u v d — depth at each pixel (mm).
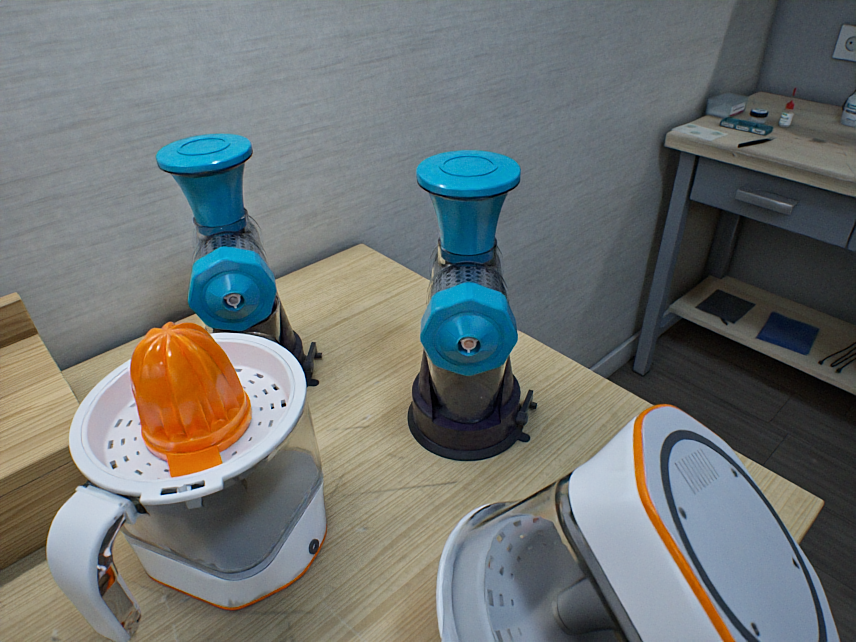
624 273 1688
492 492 545
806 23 1608
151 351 384
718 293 1955
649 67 1325
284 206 835
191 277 528
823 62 1617
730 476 338
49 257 654
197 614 457
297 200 845
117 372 459
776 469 1577
